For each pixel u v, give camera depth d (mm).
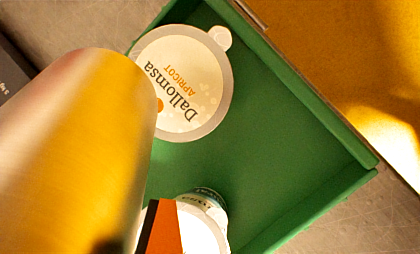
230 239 317
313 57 1062
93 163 73
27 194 56
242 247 313
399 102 1024
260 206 305
